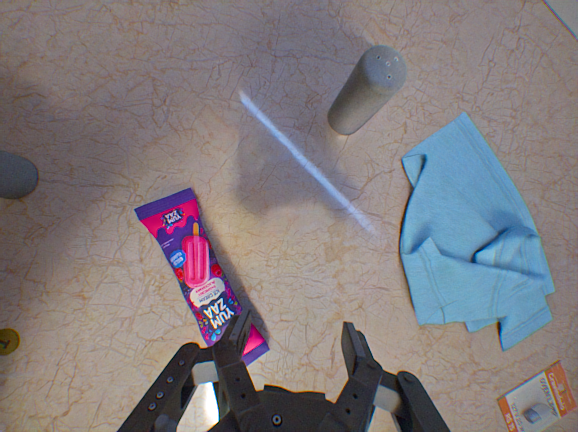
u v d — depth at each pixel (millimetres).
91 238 235
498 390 285
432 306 273
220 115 261
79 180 237
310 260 264
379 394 119
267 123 268
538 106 323
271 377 249
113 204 240
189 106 257
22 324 221
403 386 113
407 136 291
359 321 267
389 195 282
